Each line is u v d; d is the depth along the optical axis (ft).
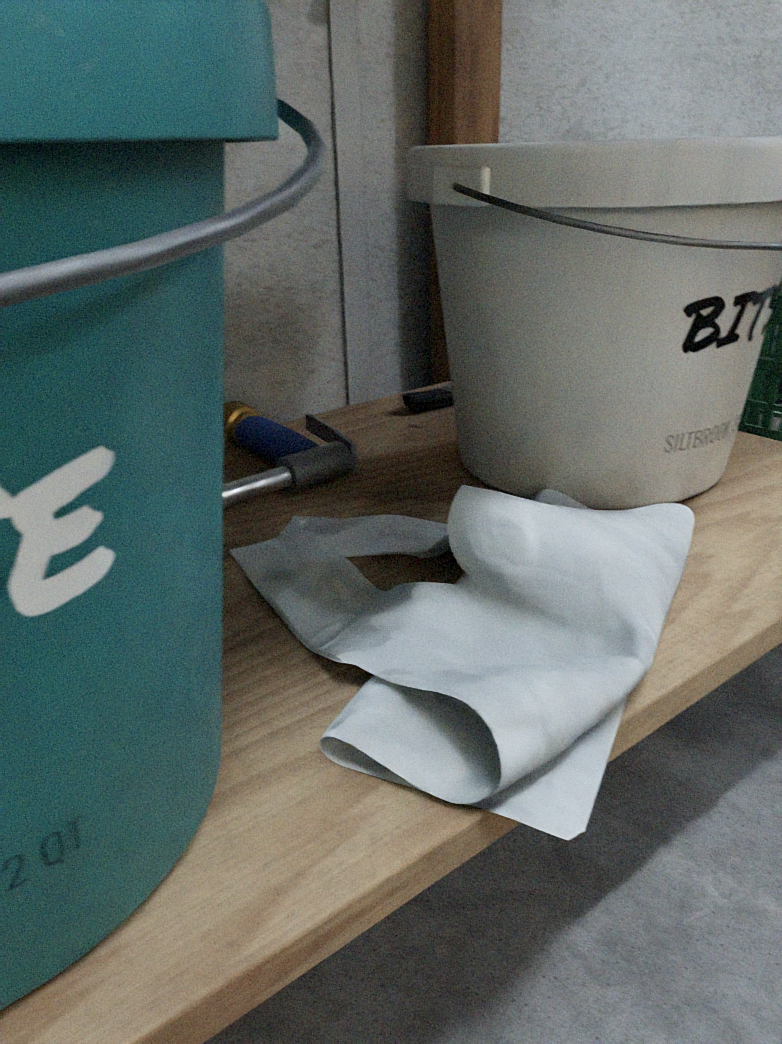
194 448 0.776
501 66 2.752
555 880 1.714
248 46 0.634
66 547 0.636
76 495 0.629
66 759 0.715
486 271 1.661
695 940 1.577
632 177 1.407
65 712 0.696
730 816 1.861
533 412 1.738
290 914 0.881
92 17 0.475
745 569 1.548
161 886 0.919
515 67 2.790
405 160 2.633
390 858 0.946
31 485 0.595
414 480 2.004
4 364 0.547
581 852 1.779
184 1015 0.789
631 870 1.732
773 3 3.546
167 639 0.796
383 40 2.452
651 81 3.226
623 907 1.649
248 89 0.639
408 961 1.554
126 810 0.808
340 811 1.015
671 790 1.940
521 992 1.491
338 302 2.644
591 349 1.619
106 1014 0.785
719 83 3.489
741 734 2.114
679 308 1.568
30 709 0.665
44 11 0.449
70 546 0.639
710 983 1.497
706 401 1.704
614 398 1.661
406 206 2.691
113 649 0.721
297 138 2.380
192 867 0.942
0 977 0.759
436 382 2.926
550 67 2.885
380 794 1.040
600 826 1.845
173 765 0.869
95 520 0.653
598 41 2.987
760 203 1.513
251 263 2.413
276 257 2.457
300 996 1.496
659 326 1.582
